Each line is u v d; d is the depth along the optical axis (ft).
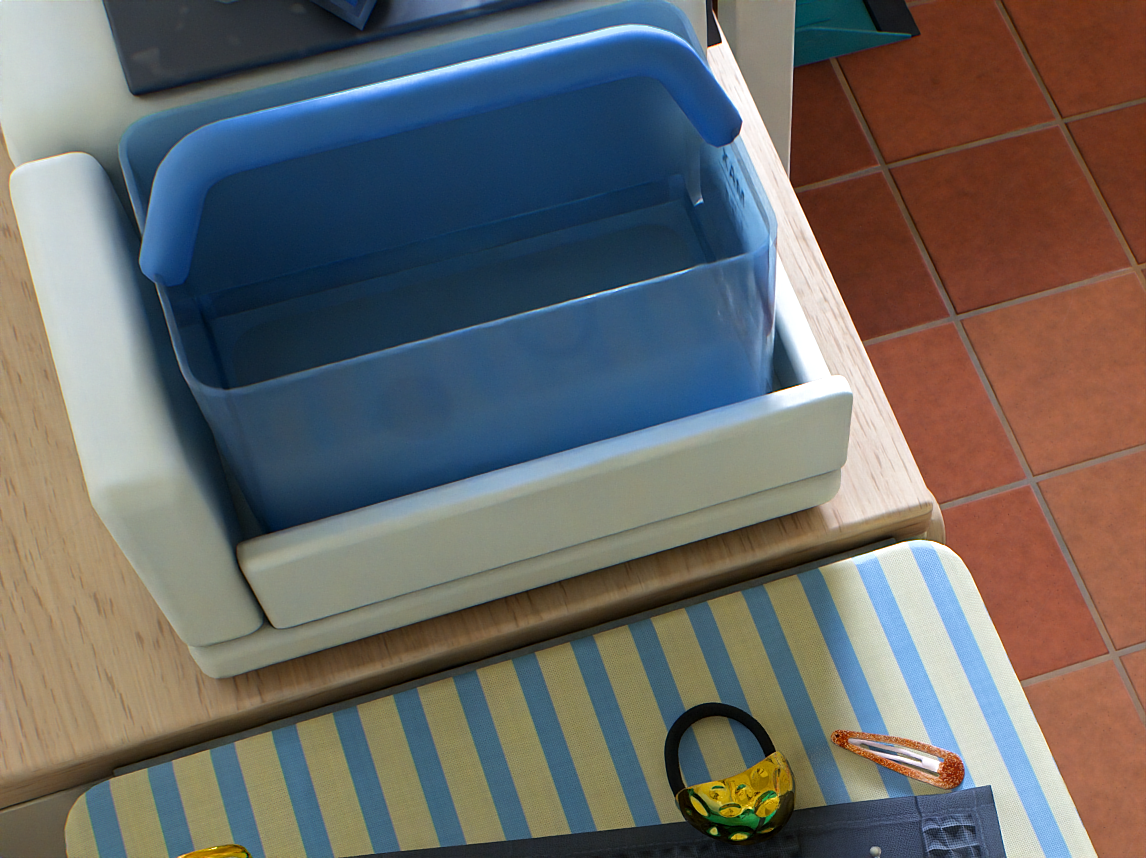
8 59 1.807
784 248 2.261
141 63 1.784
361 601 1.918
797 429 1.913
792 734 2.018
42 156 1.793
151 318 1.750
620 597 2.074
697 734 2.012
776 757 1.898
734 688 2.035
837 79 6.093
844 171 5.952
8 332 2.157
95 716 1.982
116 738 1.974
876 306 5.760
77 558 2.052
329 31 1.811
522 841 1.944
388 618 1.971
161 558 1.717
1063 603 5.400
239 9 1.815
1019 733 2.033
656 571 2.084
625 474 1.873
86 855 1.923
